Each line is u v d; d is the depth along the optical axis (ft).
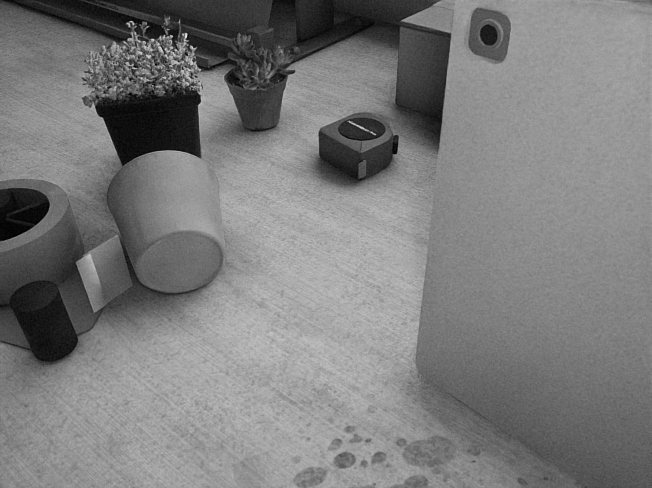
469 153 0.945
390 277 1.577
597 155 0.796
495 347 1.111
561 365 1.016
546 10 0.755
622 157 0.774
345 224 1.761
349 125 1.998
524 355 1.067
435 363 1.266
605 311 0.902
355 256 1.647
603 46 0.726
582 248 0.879
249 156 2.077
